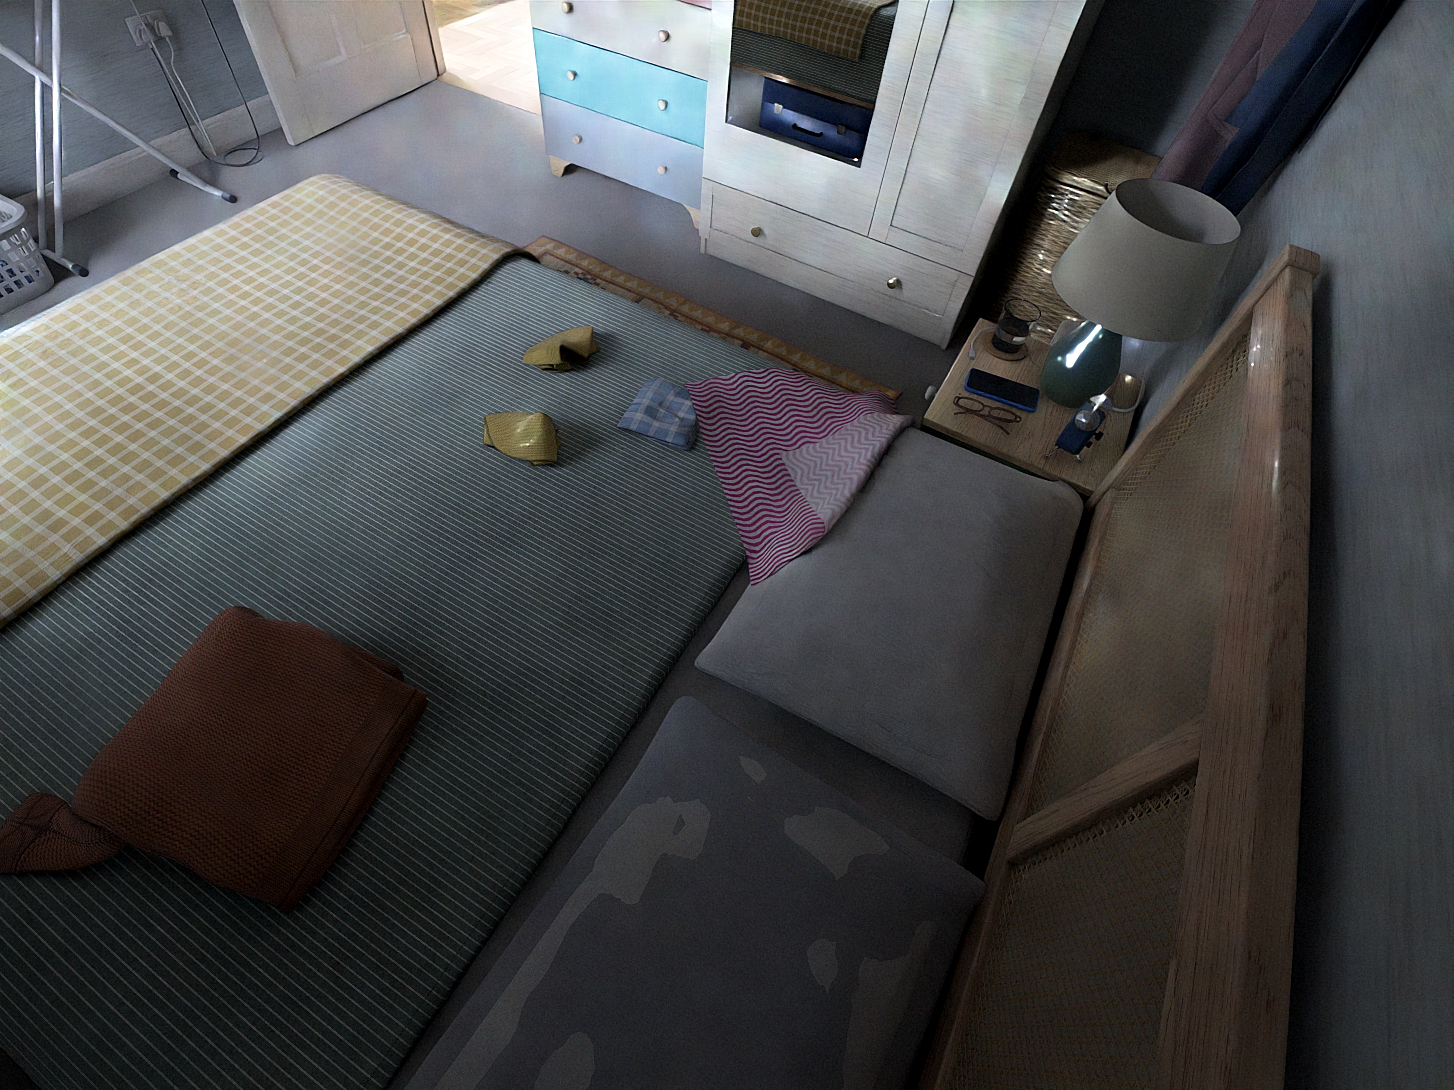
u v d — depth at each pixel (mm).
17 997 684
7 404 1145
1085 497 1311
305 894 756
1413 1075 301
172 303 1329
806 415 1282
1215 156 1549
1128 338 2064
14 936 708
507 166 2910
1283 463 604
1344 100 1088
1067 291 1217
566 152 2760
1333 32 1106
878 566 993
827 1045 656
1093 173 2004
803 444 1248
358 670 858
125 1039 667
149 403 1172
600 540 1092
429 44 3233
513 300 1424
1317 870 417
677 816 783
